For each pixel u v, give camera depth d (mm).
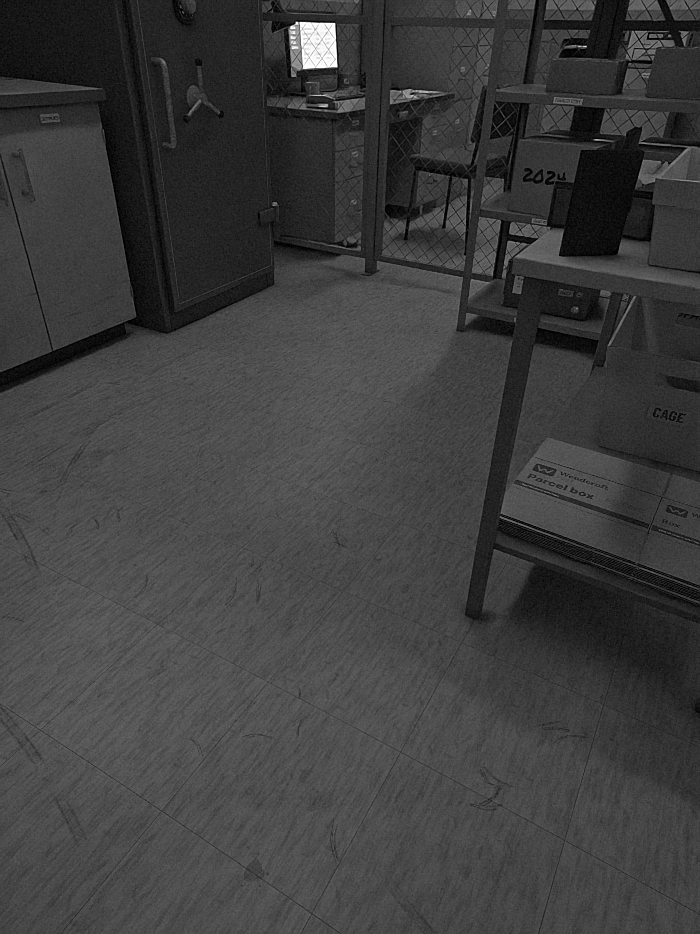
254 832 1099
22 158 2087
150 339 2767
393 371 2574
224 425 2195
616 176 995
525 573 1633
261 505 1835
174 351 2674
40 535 1707
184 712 1282
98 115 2320
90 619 1474
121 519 1769
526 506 1423
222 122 2691
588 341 2869
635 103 2216
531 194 2540
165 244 2621
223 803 1137
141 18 2234
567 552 1355
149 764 1193
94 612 1491
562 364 2665
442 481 1956
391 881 1043
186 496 1861
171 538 1709
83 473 1943
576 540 1332
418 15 4353
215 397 2357
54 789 1153
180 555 1655
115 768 1186
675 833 1119
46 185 2227
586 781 1188
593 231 1037
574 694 1341
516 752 1230
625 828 1123
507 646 1439
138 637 1434
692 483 1513
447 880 1046
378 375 2541
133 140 2403
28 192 2152
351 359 2657
